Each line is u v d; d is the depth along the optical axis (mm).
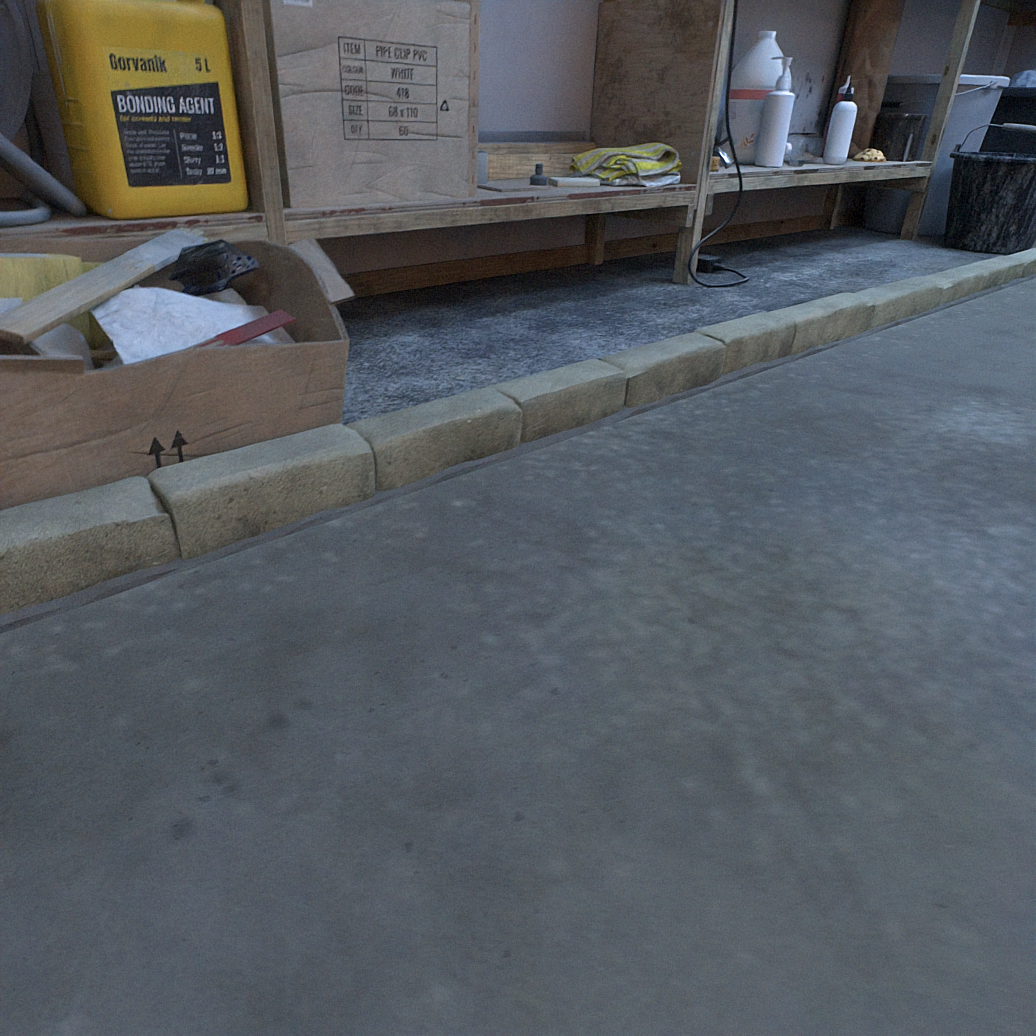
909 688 574
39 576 609
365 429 809
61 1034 347
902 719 544
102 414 664
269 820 452
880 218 2582
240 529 713
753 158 1935
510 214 1318
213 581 671
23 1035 346
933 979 381
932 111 2356
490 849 439
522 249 1791
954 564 735
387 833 447
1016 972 385
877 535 781
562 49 1654
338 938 390
